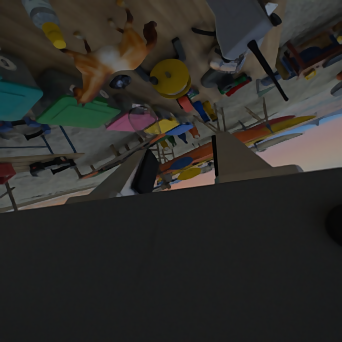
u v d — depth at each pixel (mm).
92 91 362
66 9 326
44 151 2491
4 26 313
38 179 3629
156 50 514
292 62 2489
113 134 2913
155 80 517
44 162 1732
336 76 5601
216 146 74
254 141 5002
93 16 356
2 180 1511
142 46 342
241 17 308
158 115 896
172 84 536
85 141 2729
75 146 2760
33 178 3439
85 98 368
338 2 1879
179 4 405
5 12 295
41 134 1916
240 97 3782
